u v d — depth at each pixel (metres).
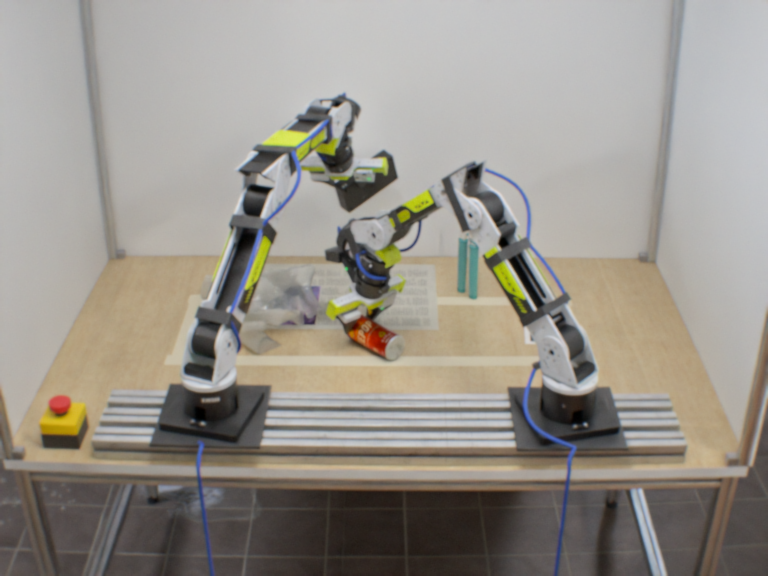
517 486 1.741
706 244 1.979
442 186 1.736
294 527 2.664
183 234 2.400
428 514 2.710
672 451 1.705
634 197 2.334
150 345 2.068
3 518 2.669
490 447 1.705
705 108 1.969
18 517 2.675
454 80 2.213
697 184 2.038
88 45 2.168
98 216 2.324
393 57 2.191
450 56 2.187
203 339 1.704
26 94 1.827
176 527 2.658
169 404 1.802
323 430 1.766
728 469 1.708
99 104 2.241
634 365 1.996
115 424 1.771
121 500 2.430
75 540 2.602
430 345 2.067
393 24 2.156
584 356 1.731
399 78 2.213
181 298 2.242
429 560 2.553
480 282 2.303
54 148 2.000
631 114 2.239
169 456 1.728
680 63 2.144
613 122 2.249
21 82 1.797
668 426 1.752
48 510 2.705
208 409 1.718
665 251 2.300
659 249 2.356
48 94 1.950
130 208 2.370
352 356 2.031
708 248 1.965
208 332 1.706
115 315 2.176
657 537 2.610
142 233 2.400
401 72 2.206
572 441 1.703
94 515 2.693
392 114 2.253
